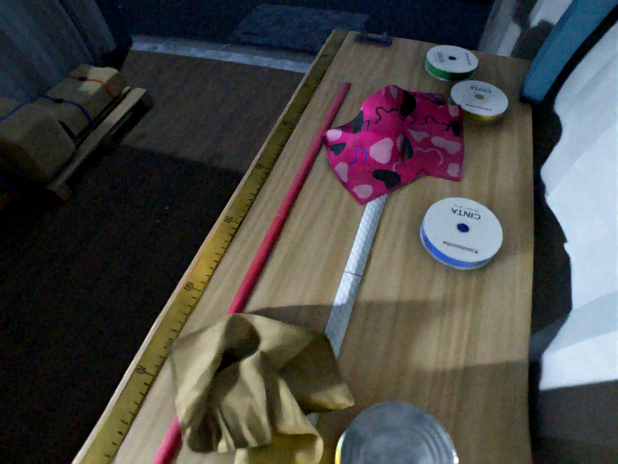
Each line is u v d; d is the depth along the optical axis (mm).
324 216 454
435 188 467
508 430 306
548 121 567
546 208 434
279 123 563
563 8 673
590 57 489
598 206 357
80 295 1414
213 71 2256
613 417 250
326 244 430
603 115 355
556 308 403
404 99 538
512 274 390
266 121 1939
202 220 1585
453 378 335
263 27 2542
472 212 419
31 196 1755
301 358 356
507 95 567
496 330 357
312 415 326
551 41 481
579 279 373
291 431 305
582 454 274
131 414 335
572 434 277
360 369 347
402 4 2639
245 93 2096
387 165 492
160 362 363
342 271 408
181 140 1900
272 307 389
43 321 1357
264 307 390
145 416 334
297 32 2464
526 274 389
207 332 375
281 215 459
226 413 319
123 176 1778
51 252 1545
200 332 378
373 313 378
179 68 2310
